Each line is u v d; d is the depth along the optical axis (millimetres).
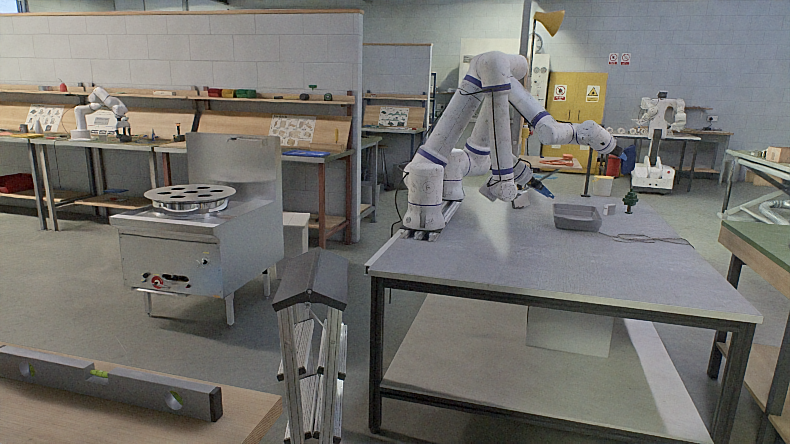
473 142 3015
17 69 5232
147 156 5074
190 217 2902
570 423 1867
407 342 2383
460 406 1976
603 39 8944
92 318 3054
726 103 8693
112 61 4915
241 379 2466
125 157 5146
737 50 8468
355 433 2103
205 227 2653
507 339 2440
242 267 2967
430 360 2229
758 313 1622
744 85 8562
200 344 2786
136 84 4907
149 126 4824
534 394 2000
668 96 8895
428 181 2299
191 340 2826
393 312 3257
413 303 3403
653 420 1860
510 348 2355
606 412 1899
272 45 4454
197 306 3261
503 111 2312
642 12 8692
